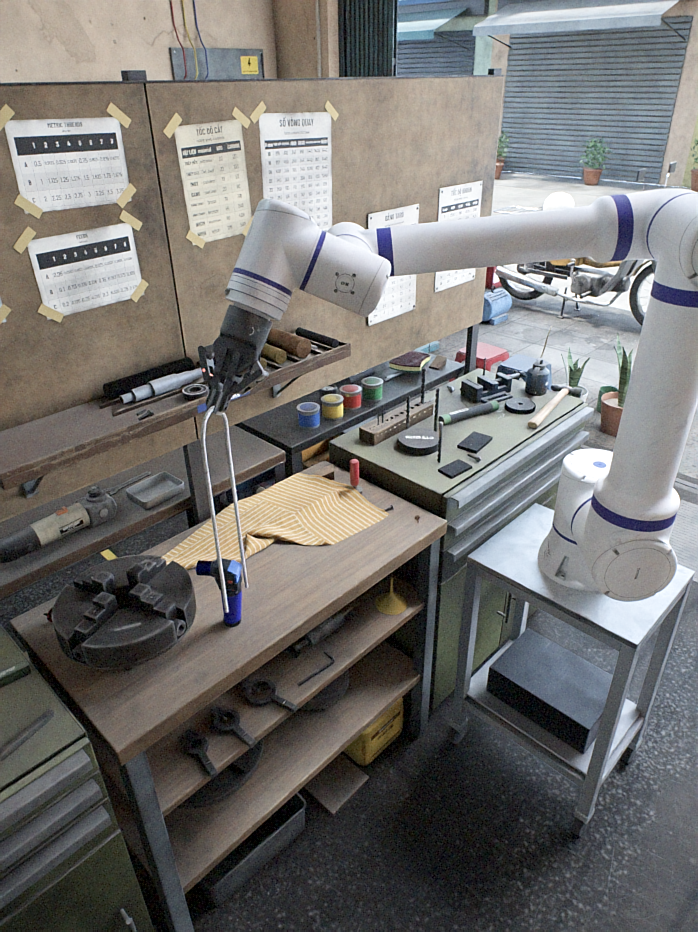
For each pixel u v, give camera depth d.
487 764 1.937
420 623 1.789
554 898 1.620
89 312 1.254
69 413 1.271
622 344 4.914
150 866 1.317
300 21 3.688
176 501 1.632
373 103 1.580
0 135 1.048
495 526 1.842
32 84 1.054
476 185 1.976
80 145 1.138
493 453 1.818
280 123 1.412
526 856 1.708
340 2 3.548
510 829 1.769
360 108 1.556
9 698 1.117
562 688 1.776
